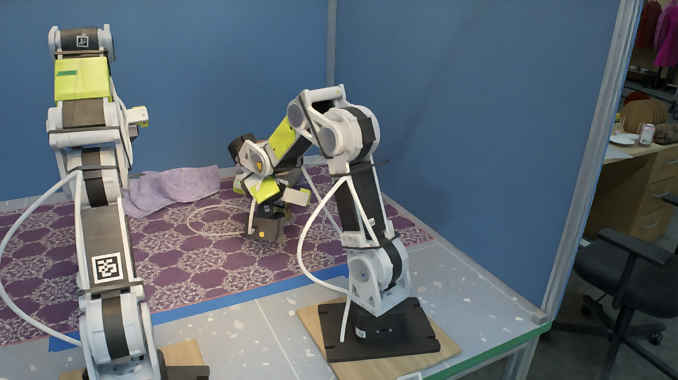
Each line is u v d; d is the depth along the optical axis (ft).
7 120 3.444
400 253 2.192
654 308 4.873
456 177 3.152
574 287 7.684
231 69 4.135
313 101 2.175
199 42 3.913
